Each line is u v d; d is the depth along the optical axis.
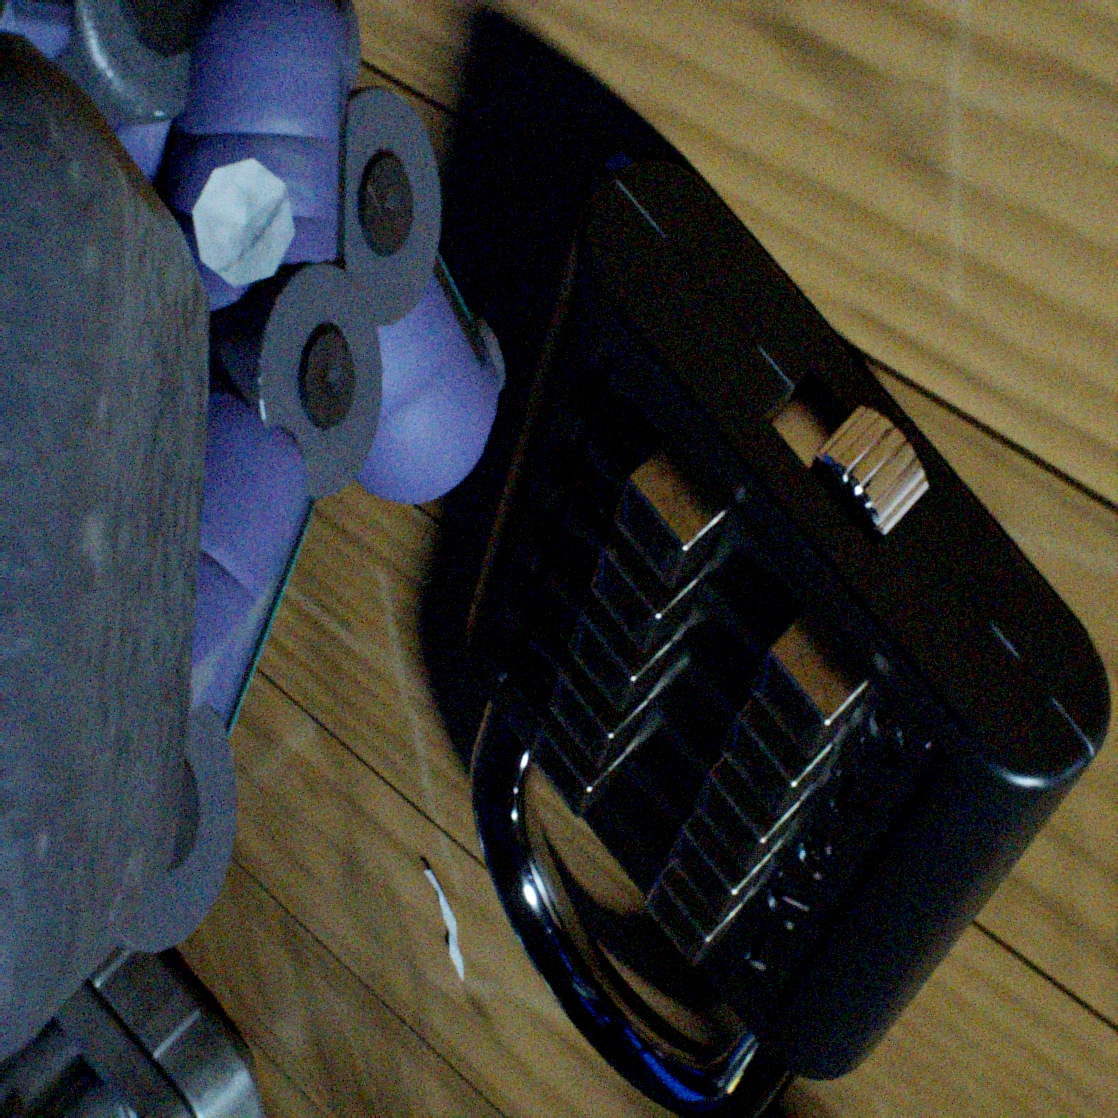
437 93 0.192
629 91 0.172
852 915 0.176
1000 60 0.141
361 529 0.243
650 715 0.185
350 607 0.255
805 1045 0.193
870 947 0.177
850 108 0.154
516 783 0.224
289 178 0.121
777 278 0.167
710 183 0.170
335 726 0.274
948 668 0.156
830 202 0.160
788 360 0.164
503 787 0.224
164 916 0.113
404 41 0.192
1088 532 0.156
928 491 0.162
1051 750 0.155
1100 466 0.152
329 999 0.324
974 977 0.193
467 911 0.270
